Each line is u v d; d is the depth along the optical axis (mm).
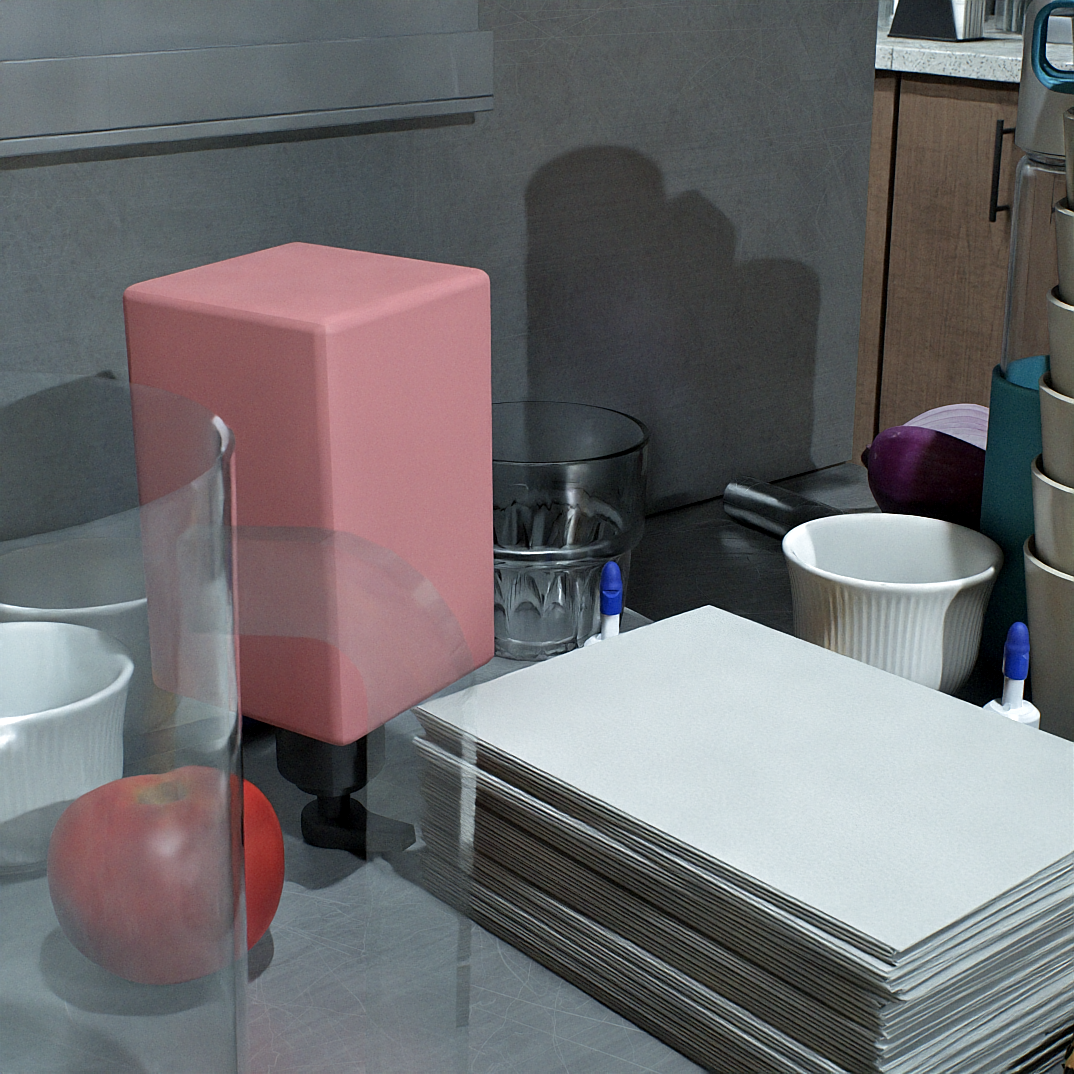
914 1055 459
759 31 893
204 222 732
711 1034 496
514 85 809
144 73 684
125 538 714
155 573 575
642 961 511
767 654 605
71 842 516
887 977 440
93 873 508
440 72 766
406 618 565
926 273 3424
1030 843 488
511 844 549
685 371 919
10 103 655
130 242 714
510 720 557
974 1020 473
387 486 544
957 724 556
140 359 551
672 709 565
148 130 691
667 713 562
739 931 481
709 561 862
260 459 536
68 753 579
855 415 3624
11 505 710
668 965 505
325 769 595
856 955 447
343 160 764
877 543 741
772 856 481
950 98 3305
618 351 887
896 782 520
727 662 599
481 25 791
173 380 546
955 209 3346
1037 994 488
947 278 3391
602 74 839
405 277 556
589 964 530
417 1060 506
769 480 978
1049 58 3156
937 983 448
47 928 568
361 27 749
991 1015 476
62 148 672
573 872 529
